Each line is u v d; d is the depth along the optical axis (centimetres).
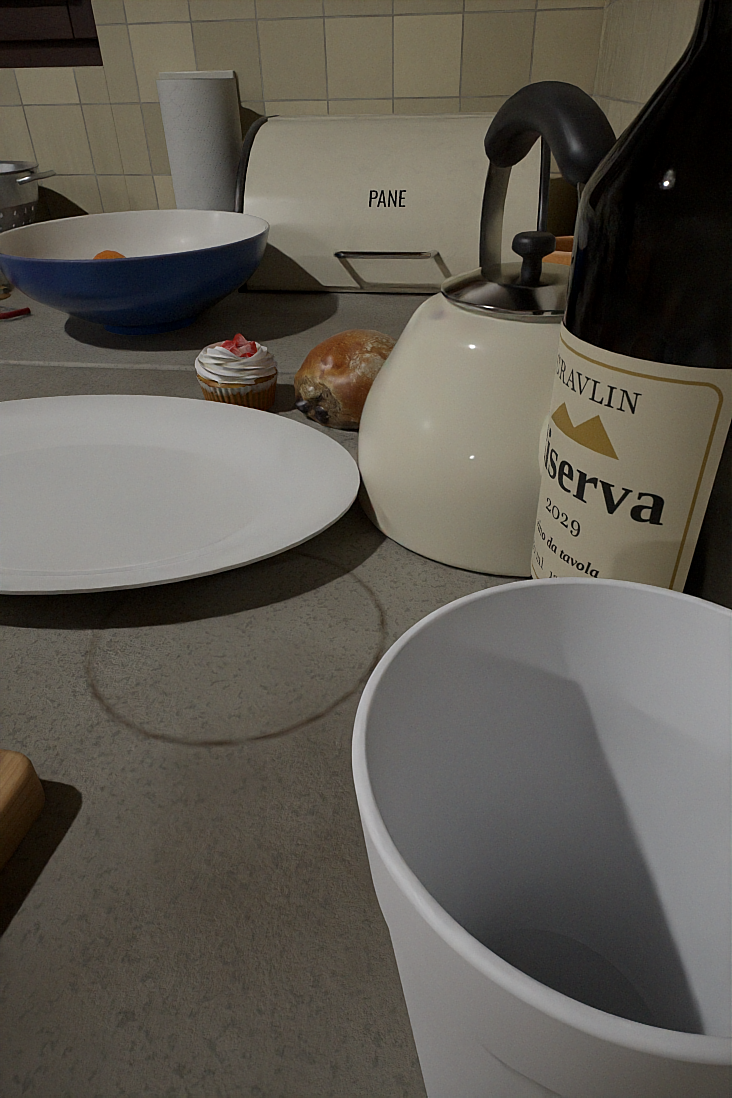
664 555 20.6
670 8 59.2
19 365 68.5
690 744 14.8
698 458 18.8
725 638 13.5
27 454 50.5
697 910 15.6
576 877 18.0
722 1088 7.8
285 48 104.1
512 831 17.4
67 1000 20.9
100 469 48.3
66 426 52.5
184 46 105.7
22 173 102.8
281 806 26.3
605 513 20.8
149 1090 19.0
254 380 55.6
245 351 56.7
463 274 39.7
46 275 64.7
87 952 22.0
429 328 37.6
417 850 15.1
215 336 75.1
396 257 82.2
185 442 50.9
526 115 33.7
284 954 21.8
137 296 66.3
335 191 85.5
